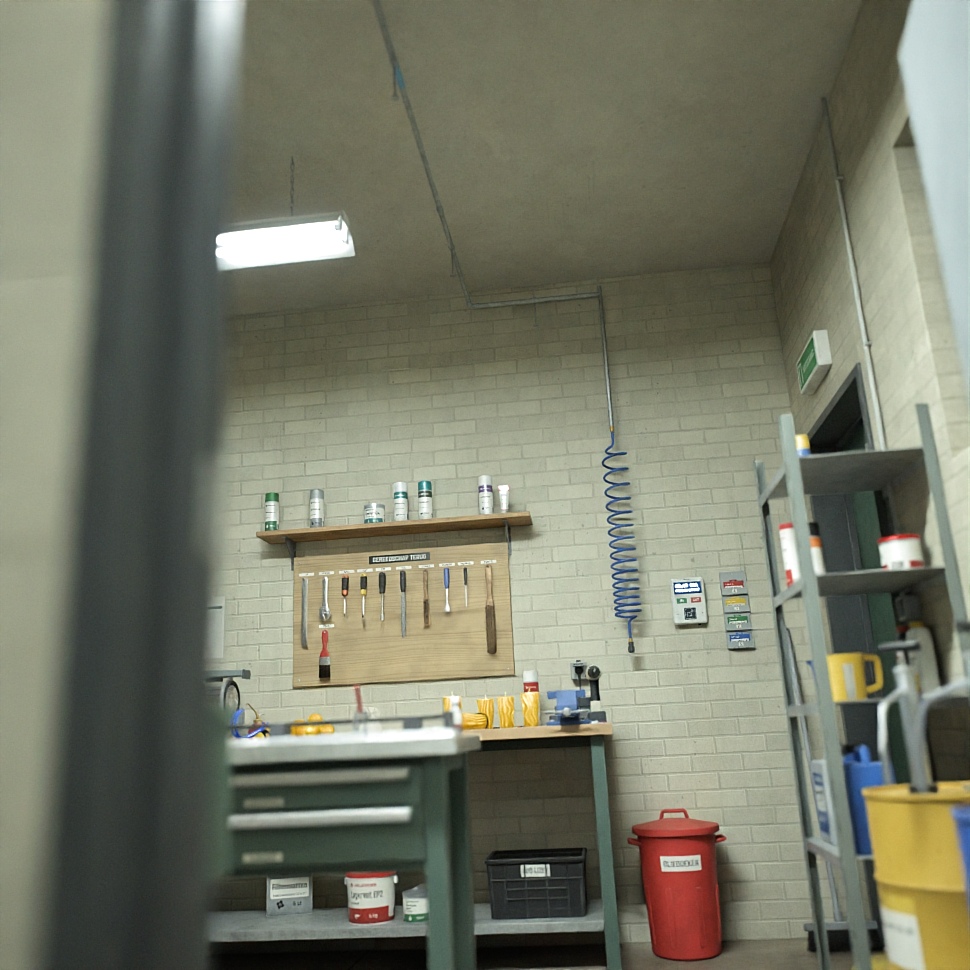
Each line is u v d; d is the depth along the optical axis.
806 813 2.862
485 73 3.164
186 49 0.705
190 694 0.598
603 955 3.657
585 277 4.621
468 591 4.285
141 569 0.570
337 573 4.383
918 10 1.536
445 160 3.629
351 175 3.694
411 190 3.815
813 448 4.095
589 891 3.907
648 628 4.163
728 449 4.334
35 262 0.626
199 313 0.661
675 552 4.238
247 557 4.479
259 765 2.162
